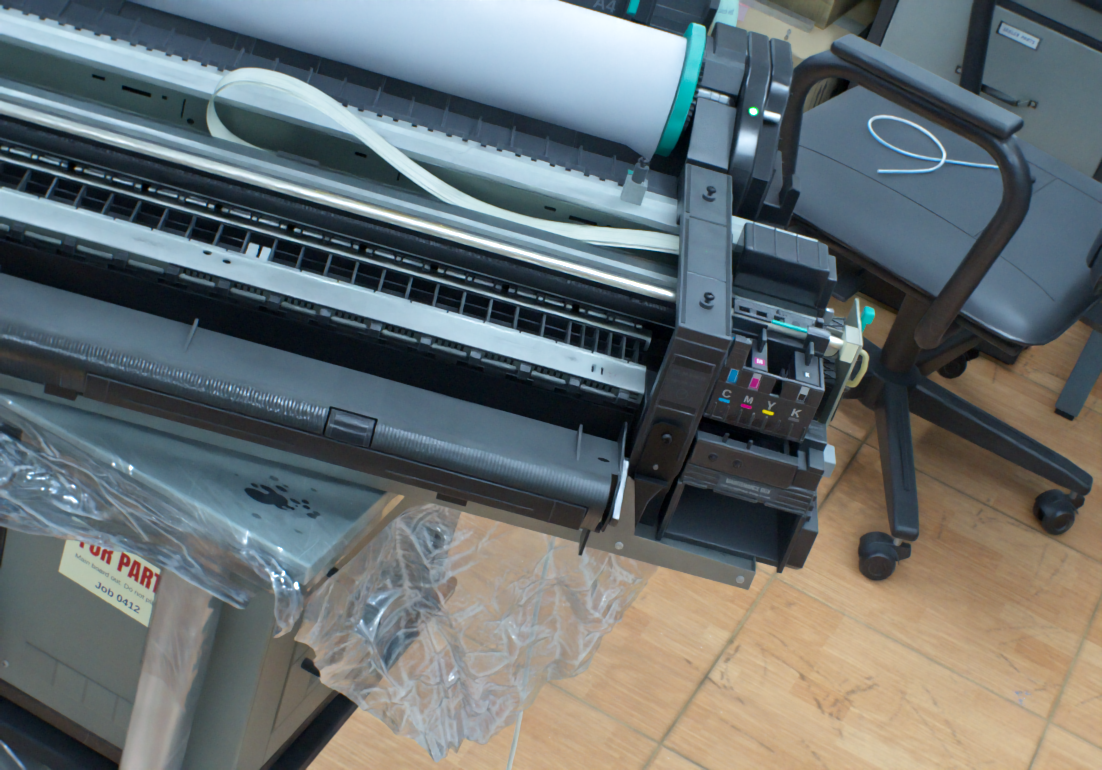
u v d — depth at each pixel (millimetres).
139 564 1641
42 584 1698
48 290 1477
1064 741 2716
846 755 2577
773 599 2783
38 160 1539
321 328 1524
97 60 1555
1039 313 2683
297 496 1507
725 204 1603
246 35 1720
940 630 2830
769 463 1509
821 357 1521
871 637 2776
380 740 2378
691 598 2737
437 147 1600
